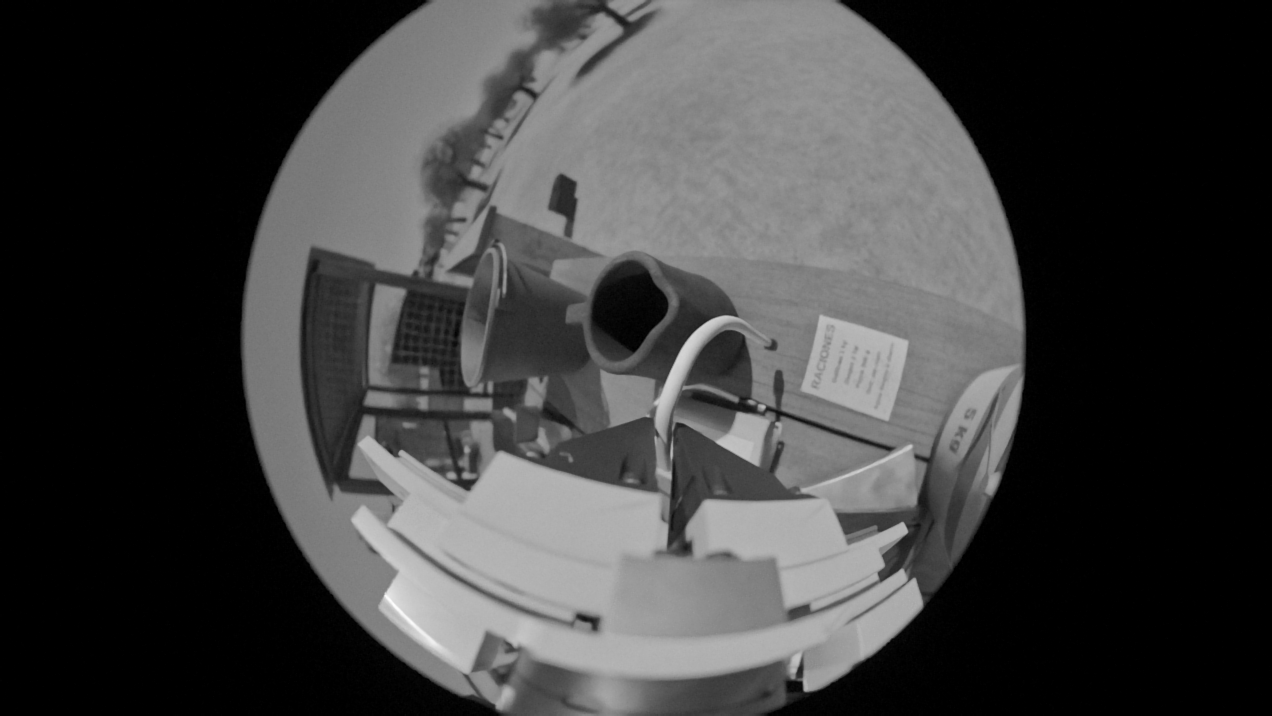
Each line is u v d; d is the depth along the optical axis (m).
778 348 0.269
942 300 0.119
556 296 0.428
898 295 0.166
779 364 0.266
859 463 0.176
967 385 0.081
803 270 0.253
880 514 0.124
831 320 0.225
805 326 0.248
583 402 0.507
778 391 0.262
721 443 0.235
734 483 0.063
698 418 0.259
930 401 0.124
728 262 0.326
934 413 0.117
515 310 0.349
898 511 0.109
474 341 0.485
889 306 0.175
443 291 0.884
